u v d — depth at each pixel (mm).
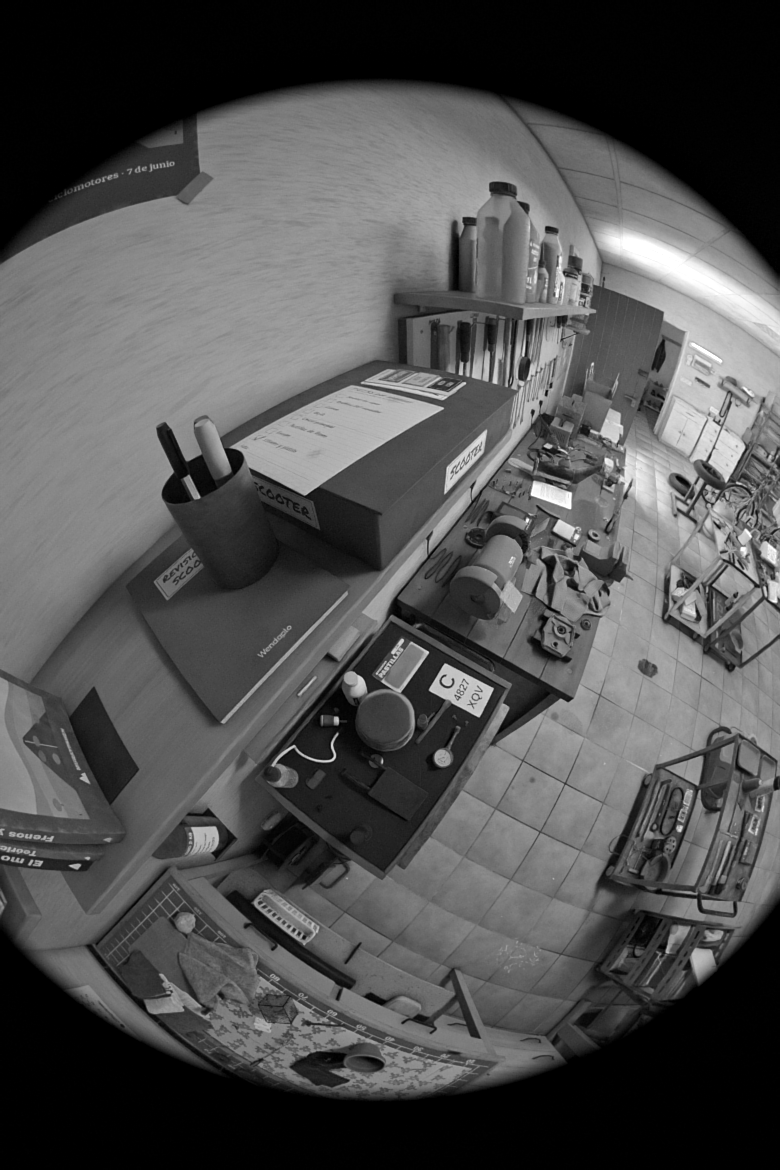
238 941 487
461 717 857
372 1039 263
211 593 279
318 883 1202
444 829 1356
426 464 268
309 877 1092
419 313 513
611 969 525
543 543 1234
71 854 107
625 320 1663
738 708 1363
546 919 946
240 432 339
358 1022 315
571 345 2024
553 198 570
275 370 363
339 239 284
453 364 644
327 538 309
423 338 508
